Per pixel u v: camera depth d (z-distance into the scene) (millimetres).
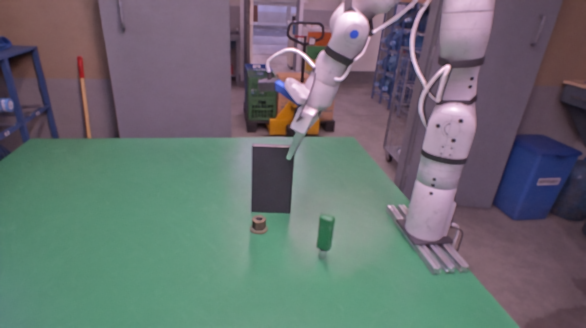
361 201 1068
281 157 914
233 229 910
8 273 735
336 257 832
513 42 2199
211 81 2101
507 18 2147
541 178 2424
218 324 648
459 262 807
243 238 879
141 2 1792
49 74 2019
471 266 2109
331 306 699
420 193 836
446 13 698
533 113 2644
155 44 1897
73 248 815
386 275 786
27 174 1115
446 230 877
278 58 8659
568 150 2373
